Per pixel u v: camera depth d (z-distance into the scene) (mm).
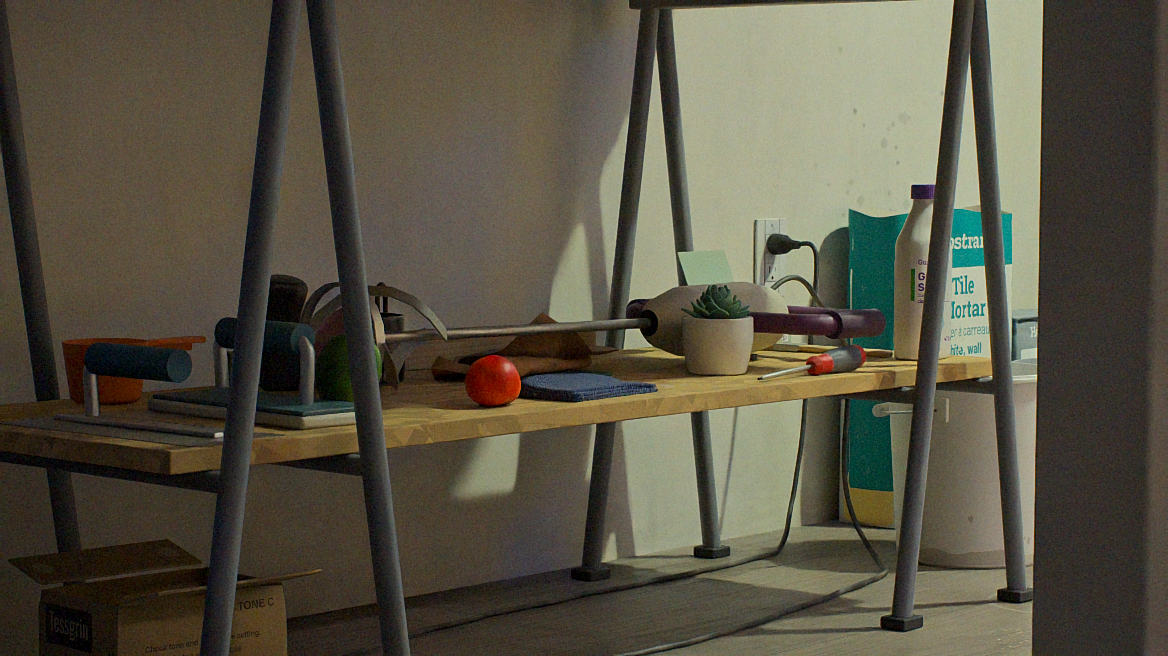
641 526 3556
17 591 2782
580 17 3408
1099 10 1043
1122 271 1042
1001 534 3444
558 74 3382
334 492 3123
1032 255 4268
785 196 3759
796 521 3821
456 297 3262
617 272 3366
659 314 3034
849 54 3858
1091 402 1055
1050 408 1068
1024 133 4230
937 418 3428
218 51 2952
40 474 2797
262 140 2258
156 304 2904
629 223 3367
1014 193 4217
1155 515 1044
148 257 2892
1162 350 1041
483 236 3293
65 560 2557
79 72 2807
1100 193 1047
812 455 3842
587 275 3445
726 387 2834
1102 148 1045
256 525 3032
